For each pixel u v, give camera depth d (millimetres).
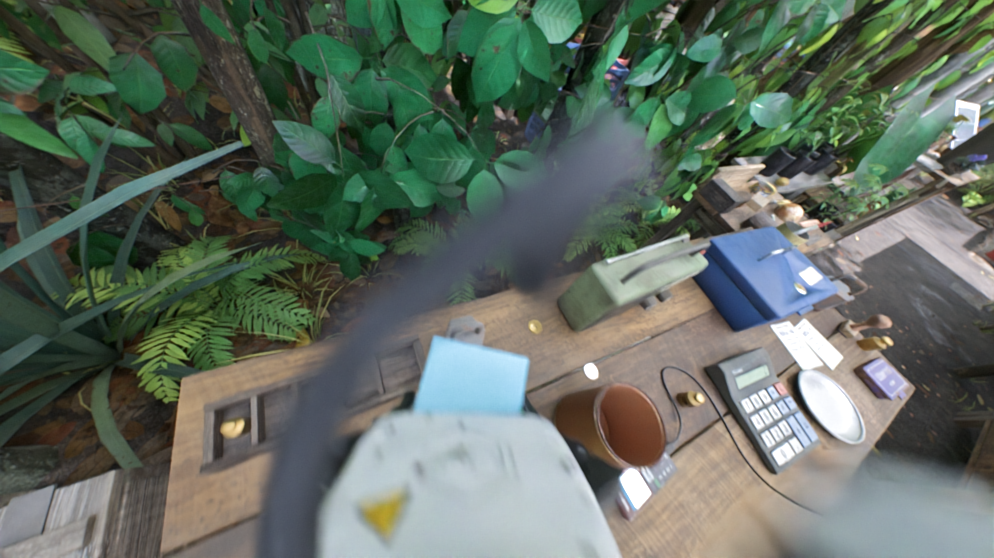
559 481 94
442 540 68
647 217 1623
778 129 1719
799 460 421
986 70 2322
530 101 801
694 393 411
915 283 2523
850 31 1396
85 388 824
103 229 878
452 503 79
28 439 745
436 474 93
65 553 328
